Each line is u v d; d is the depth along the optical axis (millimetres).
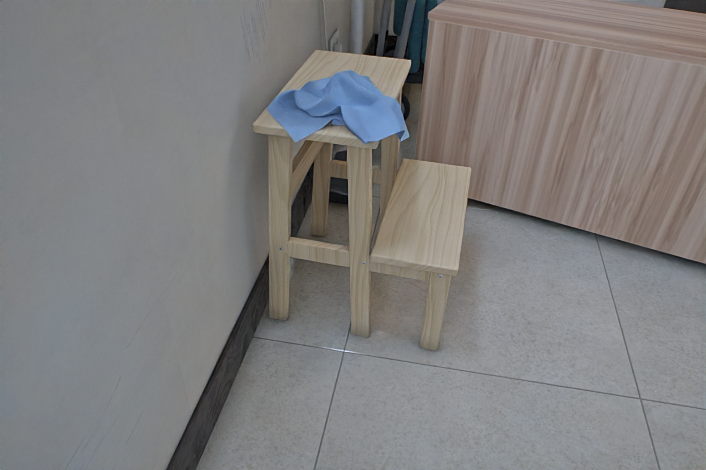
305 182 1527
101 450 667
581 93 1319
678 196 1346
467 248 1476
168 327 806
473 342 1216
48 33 487
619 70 1256
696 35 1290
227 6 865
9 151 460
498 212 1612
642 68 1233
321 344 1200
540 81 1347
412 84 2340
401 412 1071
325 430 1036
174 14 704
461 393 1109
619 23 1348
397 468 980
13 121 461
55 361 557
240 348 1130
